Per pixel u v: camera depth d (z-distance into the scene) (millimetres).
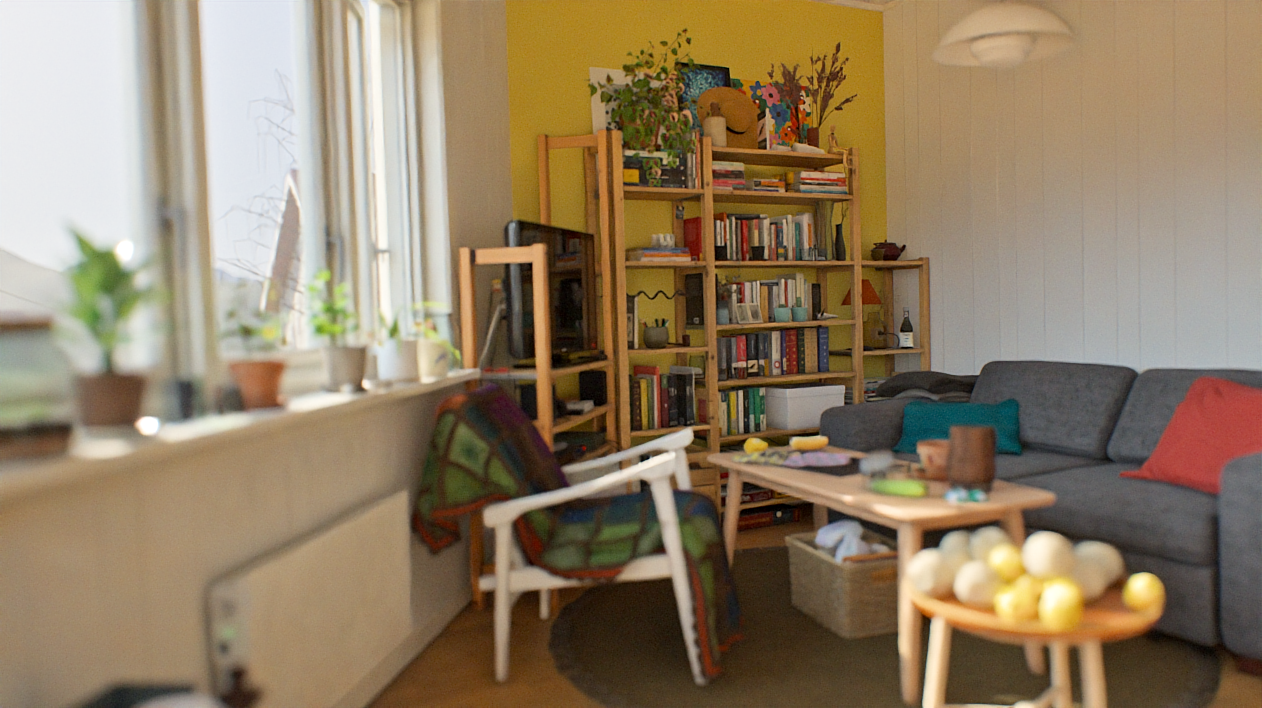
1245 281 3475
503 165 3999
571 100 4245
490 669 2733
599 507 2859
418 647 2880
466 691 2578
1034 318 4306
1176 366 3723
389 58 3182
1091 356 4055
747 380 4342
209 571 1826
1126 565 2815
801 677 2598
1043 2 4188
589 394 3932
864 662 2693
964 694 2454
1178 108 3669
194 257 1940
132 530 1607
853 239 4621
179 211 1891
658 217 4467
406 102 3182
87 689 1493
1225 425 2920
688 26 4519
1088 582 1806
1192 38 3608
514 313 3282
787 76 4550
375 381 2435
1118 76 3886
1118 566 1902
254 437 1978
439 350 2858
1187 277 3667
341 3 2642
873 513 2597
